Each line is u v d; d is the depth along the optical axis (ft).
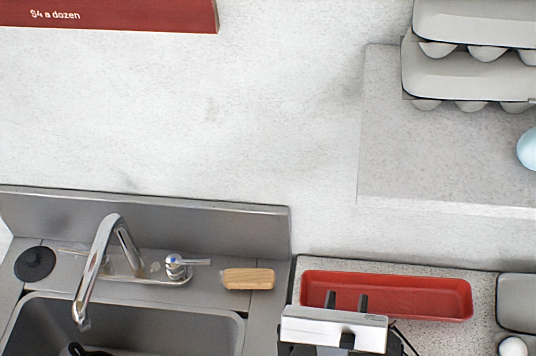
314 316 1.786
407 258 3.903
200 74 2.909
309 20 2.578
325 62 2.743
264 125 3.123
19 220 4.076
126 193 3.780
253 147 3.269
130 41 2.810
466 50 2.201
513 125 2.283
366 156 2.243
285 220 3.633
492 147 2.228
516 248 3.649
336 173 3.341
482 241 3.643
